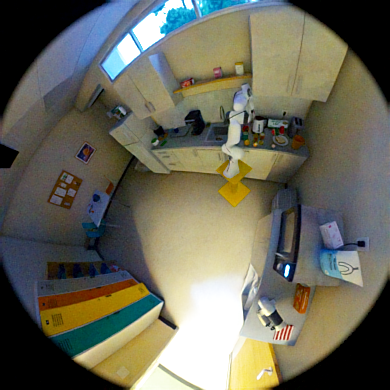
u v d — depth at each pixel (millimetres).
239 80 844
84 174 2184
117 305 870
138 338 694
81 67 560
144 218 2340
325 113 523
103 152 2598
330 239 322
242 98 665
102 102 2046
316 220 434
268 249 700
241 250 1473
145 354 497
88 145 2108
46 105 522
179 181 2433
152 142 1750
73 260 1449
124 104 1464
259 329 417
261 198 1694
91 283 983
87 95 1199
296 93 541
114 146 2895
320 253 352
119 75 910
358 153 279
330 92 384
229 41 490
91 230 2307
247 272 1297
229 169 1190
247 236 1532
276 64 431
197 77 932
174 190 2374
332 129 483
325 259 306
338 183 467
